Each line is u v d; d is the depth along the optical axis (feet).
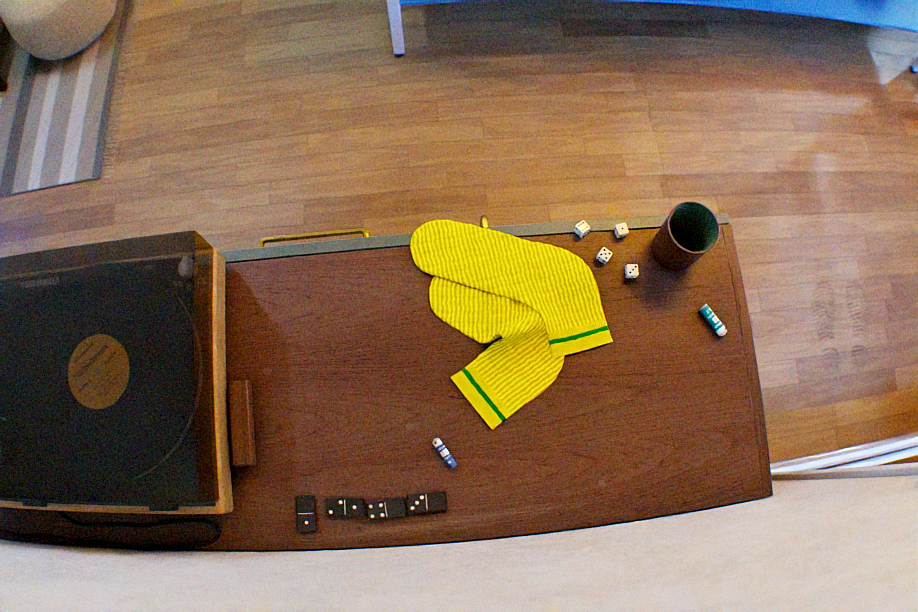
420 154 5.996
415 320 2.933
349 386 2.859
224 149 6.008
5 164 5.977
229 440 2.792
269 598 1.554
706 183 5.966
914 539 1.162
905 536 1.220
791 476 3.441
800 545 1.456
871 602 0.828
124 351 2.607
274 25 6.369
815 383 5.508
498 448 2.801
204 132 6.055
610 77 6.232
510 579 1.671
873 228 5.893
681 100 6.185
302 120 6.081
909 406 5.449
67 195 5.899
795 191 5.969
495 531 2.714
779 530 1.766
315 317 2.931
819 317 5.660
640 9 6.463
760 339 5.605
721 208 5.906
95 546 2.702
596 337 2.909
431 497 2.724
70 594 1.439
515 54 6.280
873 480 2.480
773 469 4.859
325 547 2.687
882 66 6.414
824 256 5.808
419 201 5.882
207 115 6.102
